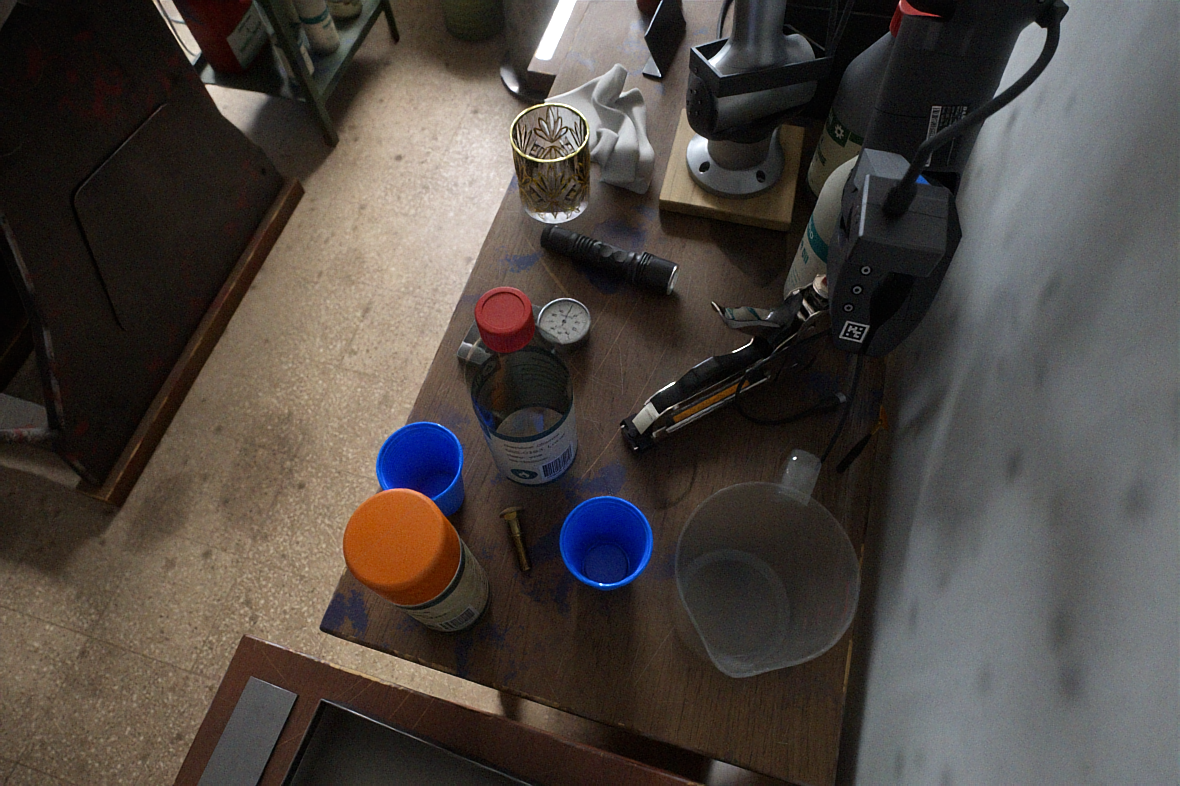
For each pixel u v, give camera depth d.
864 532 0.610
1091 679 0.300
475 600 0.541
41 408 1.534
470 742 0.549
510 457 0.555
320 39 1.998
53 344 1.379
